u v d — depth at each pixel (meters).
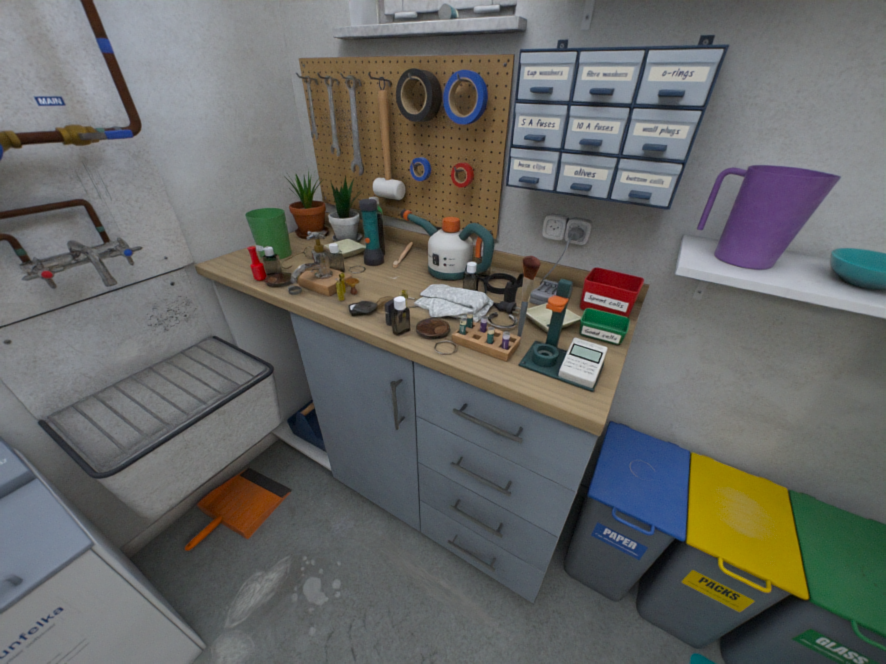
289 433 1.560
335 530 1.329
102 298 0.957
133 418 1.097
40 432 0.942
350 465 1.267
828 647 0.811
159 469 0.898
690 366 1.003
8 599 0.612
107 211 0.908
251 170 1.198
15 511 0.736
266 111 1.182
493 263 1.146
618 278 0.931
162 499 0.937
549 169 0.804
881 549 0.849
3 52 0.705
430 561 1.249
